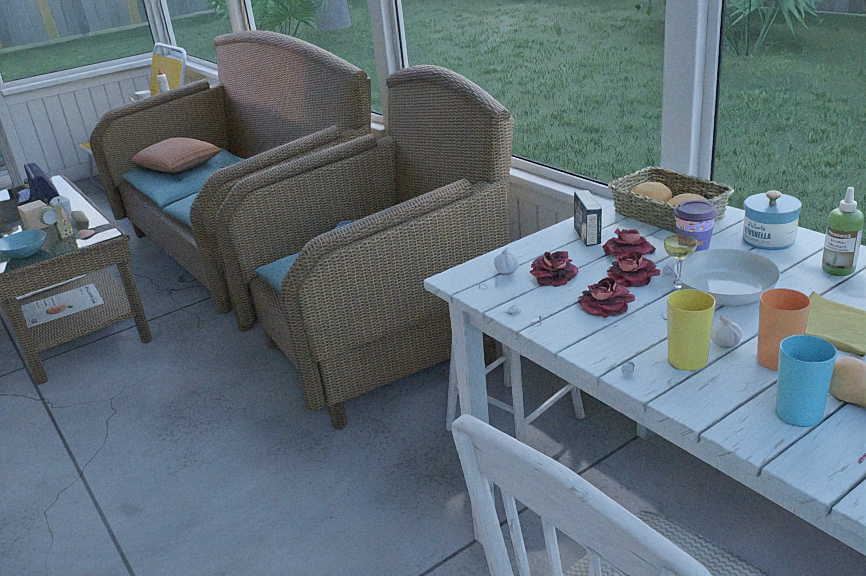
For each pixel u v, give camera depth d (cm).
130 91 496.0
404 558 197.2
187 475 233.4
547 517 91.1
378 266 225.9
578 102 556.2
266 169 284.5
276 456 237.1
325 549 202.4
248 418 255.5
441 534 203.0
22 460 247.6
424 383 263.1
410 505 213.4
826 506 101.4
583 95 571.3
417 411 249.9
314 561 199.2
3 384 288.7
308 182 275.0
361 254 221.5
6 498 232.3
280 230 276.3
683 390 125.2
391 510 212.4
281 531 209.5
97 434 255.8
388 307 232.8
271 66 348.2
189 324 315.0
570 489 83.8
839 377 115.8
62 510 225.3
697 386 125.7
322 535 206.8
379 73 298.7
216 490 226.3
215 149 361.2
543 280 160.1
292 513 215.1
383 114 306.8
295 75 331.8
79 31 1115.8
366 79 298.1
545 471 86.3
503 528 202.7
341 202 284.3
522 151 458.5
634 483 212.4
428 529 205.0
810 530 192.4
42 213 287.3
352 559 198.5
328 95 313.6
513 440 91.9
